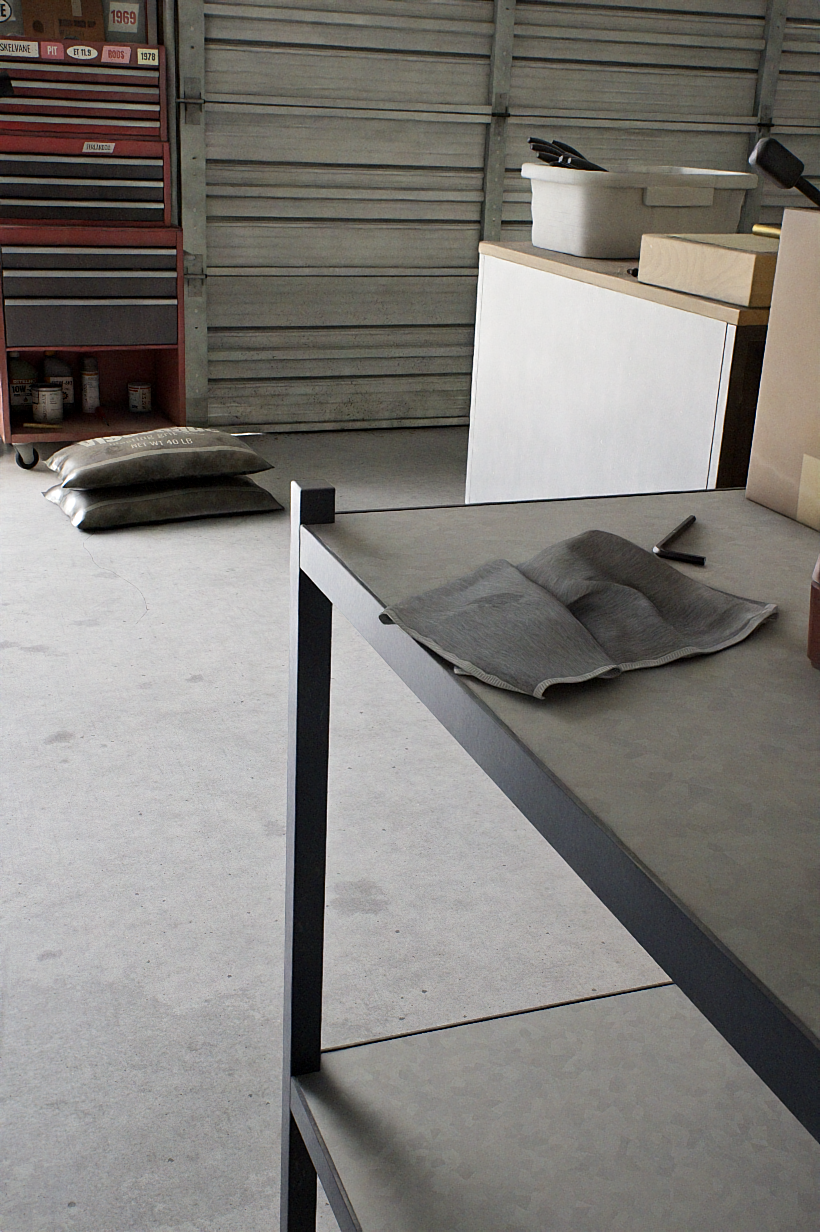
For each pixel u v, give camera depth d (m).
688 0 5.593
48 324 4.694
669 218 2.334
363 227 5.434
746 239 1.968
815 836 0.560
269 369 5.505
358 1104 1.065
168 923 2.272
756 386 1.840
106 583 3.812
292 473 5.009
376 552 0.885
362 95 5.269
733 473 1.875
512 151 5.551
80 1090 1.889
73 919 2.272
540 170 2.365
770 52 5.748
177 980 2.129
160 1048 1.977
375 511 0.973
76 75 4.588
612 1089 1.094
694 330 1.892
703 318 1.870
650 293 1.987
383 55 5.237
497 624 0.725
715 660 0.735
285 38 5.102
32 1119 1.834
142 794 2.682
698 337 1.885
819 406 0.951
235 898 2.350
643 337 2.018
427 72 5.324
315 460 5.202
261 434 5.558
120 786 2.709
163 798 2.671
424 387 5.763
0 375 4.697
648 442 2.030
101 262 4.686
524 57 5.445
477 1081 1.096
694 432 1.913
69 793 2.674
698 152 5.837
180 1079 1.918
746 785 0.600
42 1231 1.658
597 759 0.617
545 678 0.674
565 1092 1.088
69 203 4.683
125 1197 1.713
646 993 1.214
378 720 3.047
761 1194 0.997
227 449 4.414
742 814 0.575
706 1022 1.180
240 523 4.398
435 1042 1.138
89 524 4.219
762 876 0.529
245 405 5.519
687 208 2.341
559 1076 1.106
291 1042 1.081
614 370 2.105
